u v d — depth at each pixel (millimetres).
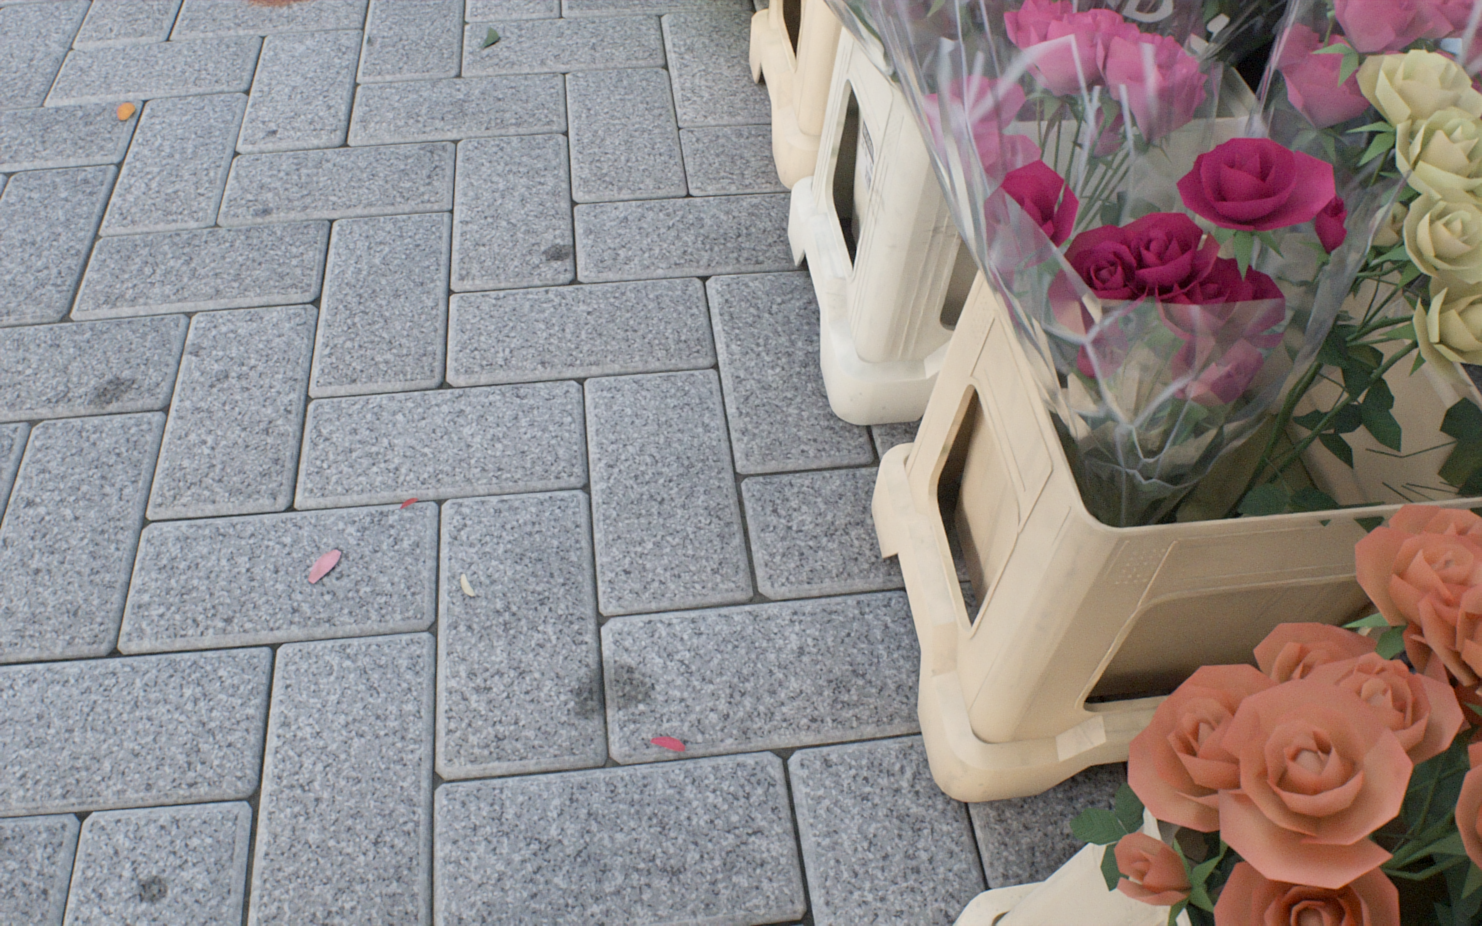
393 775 683
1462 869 405
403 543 790
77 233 980
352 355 900
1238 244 414
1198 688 302
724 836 670
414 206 1019
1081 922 476
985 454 679
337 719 704
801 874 663
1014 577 587
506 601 765
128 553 775
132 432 842
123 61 1153
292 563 775
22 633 729
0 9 1225
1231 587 549
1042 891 523
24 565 762
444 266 972
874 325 818
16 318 912
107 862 637
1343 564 548
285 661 727
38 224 986
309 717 704
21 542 774
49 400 858
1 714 692
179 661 724
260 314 925
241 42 1181
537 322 931
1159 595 547
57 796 661
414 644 741
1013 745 656
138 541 786
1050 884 514
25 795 660
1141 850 303
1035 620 567
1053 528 537
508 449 849
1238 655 667
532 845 661
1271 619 627
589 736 707
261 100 1114
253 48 1175
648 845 664
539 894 643
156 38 1184
